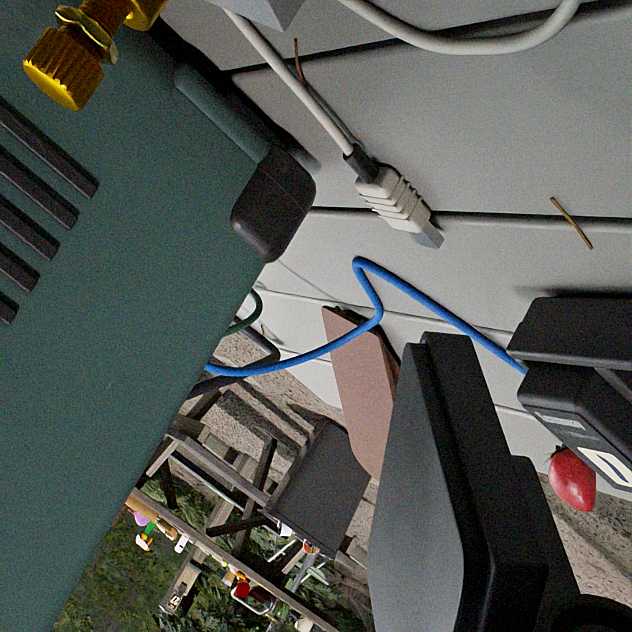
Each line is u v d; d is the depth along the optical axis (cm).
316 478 563.8
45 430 38.0
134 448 39.8
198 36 40.1
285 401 609.0
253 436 815.4
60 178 37.8
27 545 37.9
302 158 44.5
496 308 46.1
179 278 40.4
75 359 38.5
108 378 39.1
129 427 39.7
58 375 38.2
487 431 11.9
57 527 38.4
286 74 37.5
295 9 23.3
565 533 483.7
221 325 41.5
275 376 564.6
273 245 42.2
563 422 39.1
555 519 471.7
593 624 10.3
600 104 29.0
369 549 14.5
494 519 10.7
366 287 52.7
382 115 37.0
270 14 22.9
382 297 53.8
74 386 38.5
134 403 39.7
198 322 40.9
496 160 35.0
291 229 42.6
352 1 31.1
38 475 37.9
